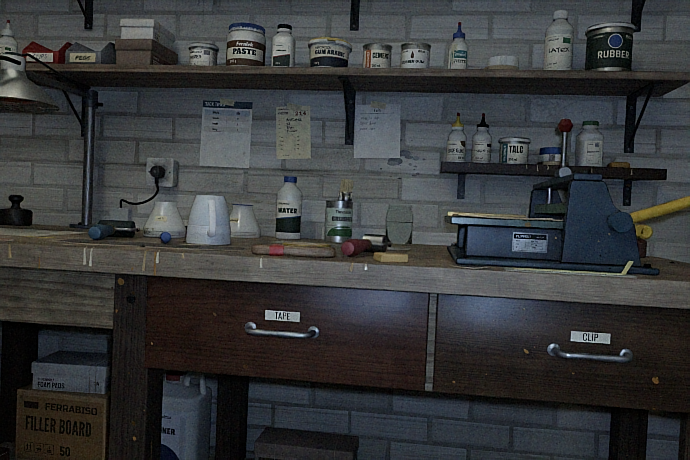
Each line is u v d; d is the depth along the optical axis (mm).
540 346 960
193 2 1742
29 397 1586
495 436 1650
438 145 1655
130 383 1064
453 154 1575
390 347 992
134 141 1776
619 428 1505
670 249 1579
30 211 1699
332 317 1004
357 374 1000
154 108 1763
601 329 947
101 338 1803
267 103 1719
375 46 1535
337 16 1684
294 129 1705
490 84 1514
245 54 1574
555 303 955
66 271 1087
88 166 1700
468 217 1043
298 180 1710
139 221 1778
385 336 993
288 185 1592
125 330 1063
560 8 1605
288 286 1013
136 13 1767
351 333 1000
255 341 1023
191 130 1748
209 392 1629
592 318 948
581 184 998
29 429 1588
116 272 1021
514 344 965
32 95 1335
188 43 1745
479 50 1635
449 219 1101
